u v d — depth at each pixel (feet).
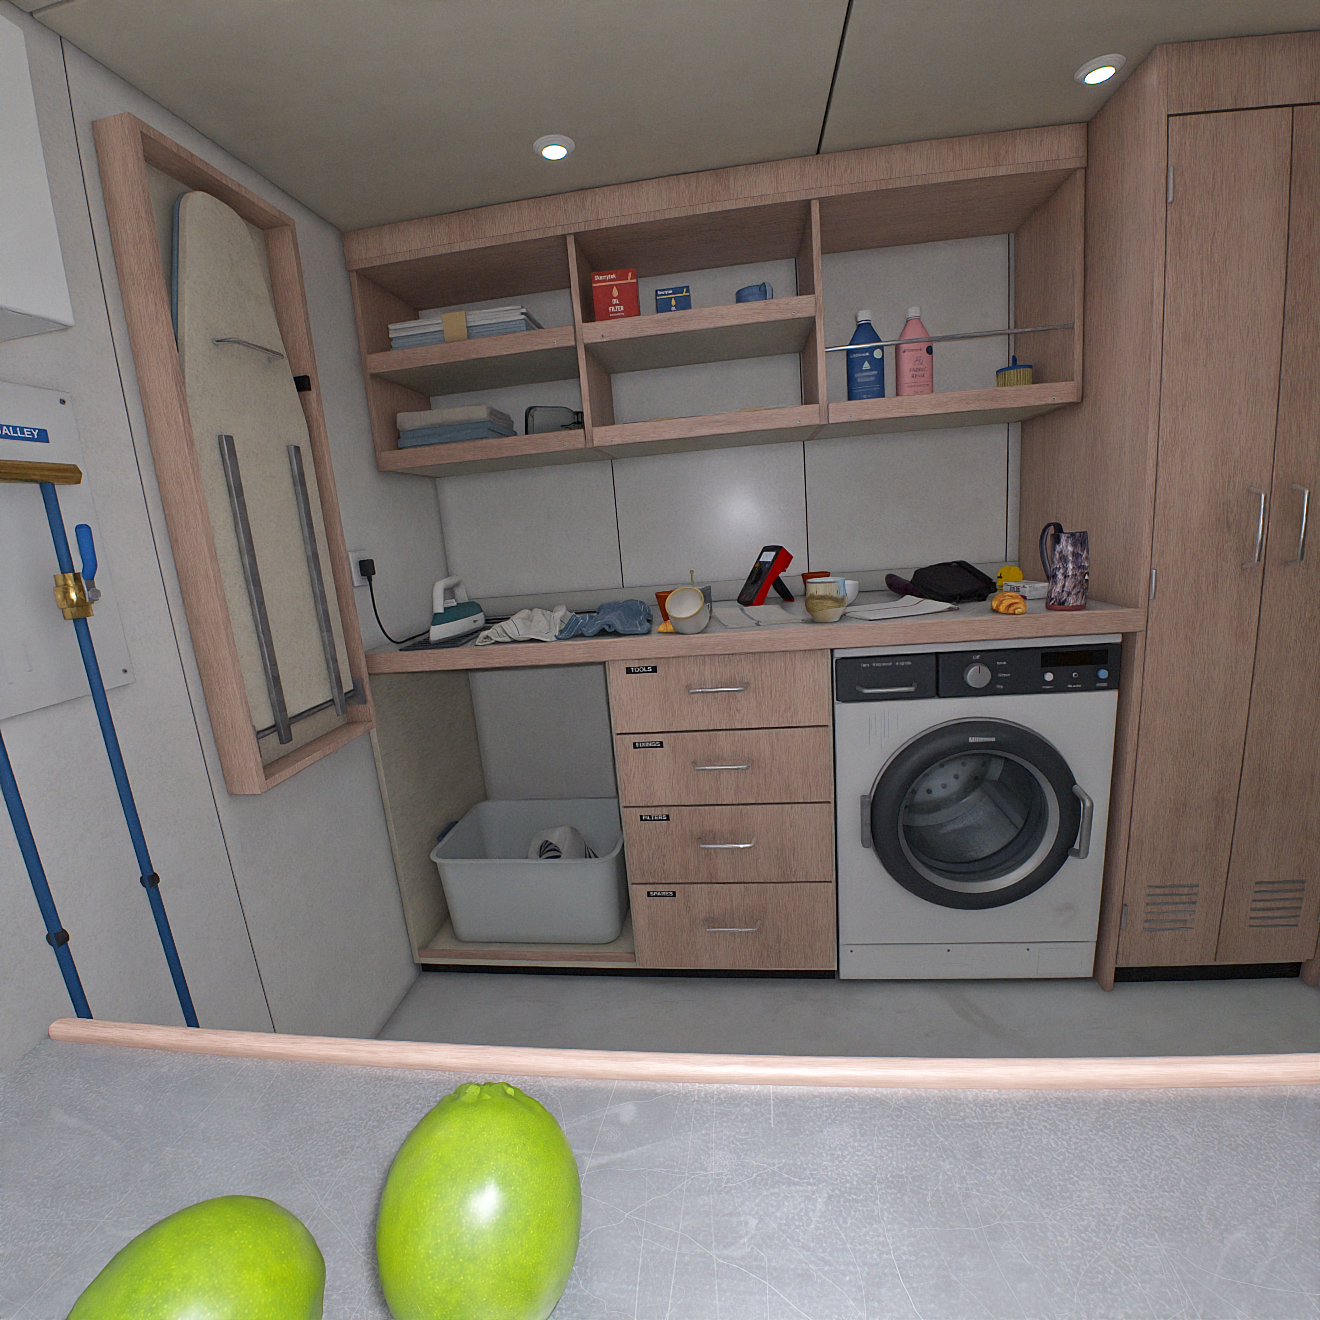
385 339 5.549
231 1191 0.791
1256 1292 0.586
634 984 5.342
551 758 7.026
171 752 3.324
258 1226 0.571
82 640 2.729
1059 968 4.851
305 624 4.200
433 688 6.127
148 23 2.788
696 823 4.875
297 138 3.793
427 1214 0.569
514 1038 4.851
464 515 6.565
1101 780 4.499
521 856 6.749
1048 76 3.746
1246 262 3.642
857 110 4.016
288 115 3.573
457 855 6.047
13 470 2.437
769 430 5.069
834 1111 0.848
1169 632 4.152
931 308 5.618
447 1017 5.121
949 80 3.755
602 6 3.018
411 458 5.348
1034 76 3.743
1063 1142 0.769
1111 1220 0.673
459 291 5.782
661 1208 0.741
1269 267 3.630
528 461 5.802
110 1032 1.061
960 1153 0.771
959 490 5.916
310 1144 0.855
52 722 2.724
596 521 6.408
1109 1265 0.630
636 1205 0.746
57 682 2.720
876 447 5.929
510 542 6.565
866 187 4.511
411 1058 0.977
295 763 3.957
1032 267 5.126
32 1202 0.779
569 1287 0.663
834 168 4.510
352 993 4.706
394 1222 0.580
